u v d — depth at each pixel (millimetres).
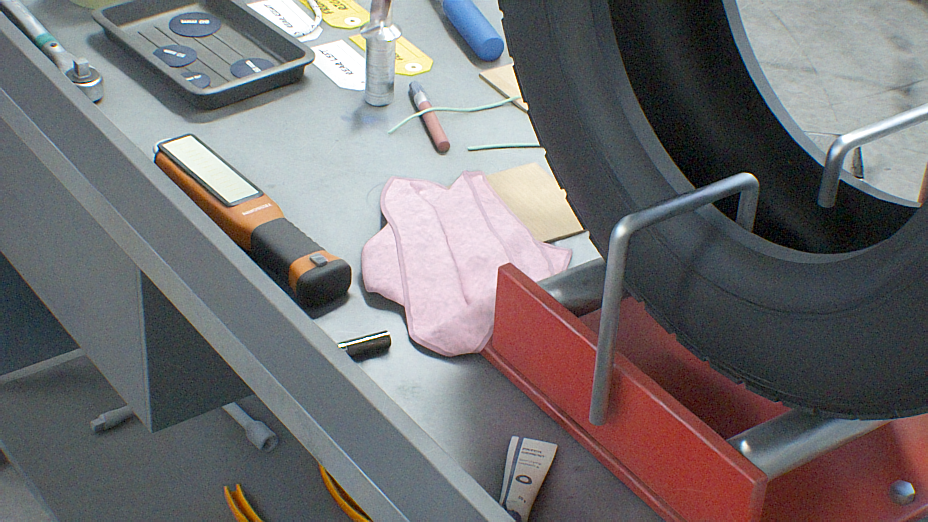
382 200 1730
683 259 1385
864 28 4020
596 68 1431
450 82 1940
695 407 1480
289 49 1943
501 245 1640
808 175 1489
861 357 1240
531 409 1486
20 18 1963
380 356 1536
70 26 2007
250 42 1989
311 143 1822
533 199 1746
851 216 1467
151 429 2023
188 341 1985
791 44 3939
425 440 1326
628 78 1567
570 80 1439
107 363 2082
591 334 1411
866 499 1395
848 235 1487
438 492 1310
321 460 1473
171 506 2388
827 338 1266
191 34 1992
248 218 1641
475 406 1486
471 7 2016
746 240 1351
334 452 1446
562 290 1471
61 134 1767
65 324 2172
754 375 1353
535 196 1751
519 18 1464
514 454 1426
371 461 1391
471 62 1980
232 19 2018
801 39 3961
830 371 1273
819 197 1430
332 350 1411
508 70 1959
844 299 1247
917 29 4028
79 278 2071
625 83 1427
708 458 1314
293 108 1878
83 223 1999
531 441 1445
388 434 1351
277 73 1882
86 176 1743
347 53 1981
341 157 1802
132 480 2427
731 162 1565
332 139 1830
